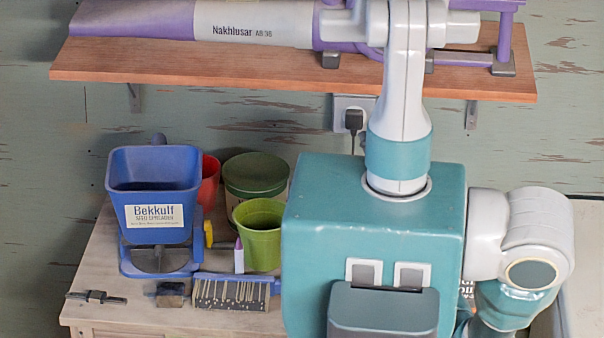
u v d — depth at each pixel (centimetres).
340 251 131.9
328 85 213.0
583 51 239.3
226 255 237.8
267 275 232.4
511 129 249.8
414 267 131.4
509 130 249.9
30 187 266.8
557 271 136.2
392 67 126.6
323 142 255.6
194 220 230.9
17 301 284.8
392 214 132.2
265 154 246.8
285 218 131.6
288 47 224.5
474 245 135.9
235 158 245.4
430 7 125.3
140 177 232.4
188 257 233.6
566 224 137.5
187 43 225.6
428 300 129.9
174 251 233.6
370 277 132.5
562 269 136.5
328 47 216.3
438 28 125.0
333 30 133.8
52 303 284.1
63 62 218.5
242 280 224.7
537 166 253.9
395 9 124.5
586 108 245.4
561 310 219.4
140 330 219.7
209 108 253.2
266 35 216.3
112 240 241.5
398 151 131.4
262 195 237.5
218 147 257.9
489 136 250.8
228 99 252.0
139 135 258.2
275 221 236.1
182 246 236.6
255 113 252.9
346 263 132.3
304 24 214.4
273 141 256.4
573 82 243.3
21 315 287.6
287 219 131.2
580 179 254.4
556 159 252.9
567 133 249.1
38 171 265.0
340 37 134.8
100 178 264.4
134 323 219.2
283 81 213.3
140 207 219.2
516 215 137.4
